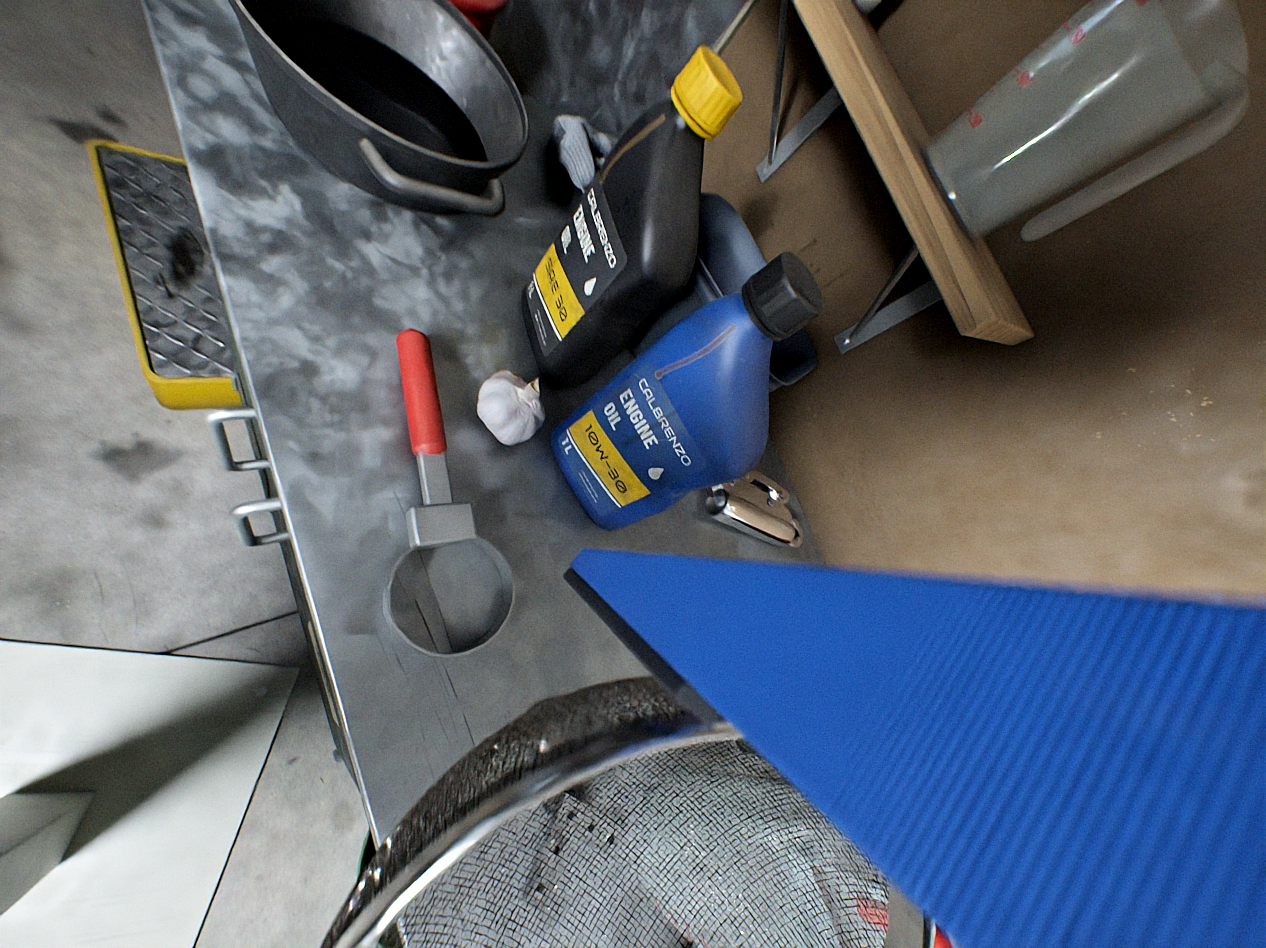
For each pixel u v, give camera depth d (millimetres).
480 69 410
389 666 263
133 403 898
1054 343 402
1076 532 416
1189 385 351
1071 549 421
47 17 1026
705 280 390
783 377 413
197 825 761
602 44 723
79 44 1047
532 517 354
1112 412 384
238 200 298
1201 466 354
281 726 874
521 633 318
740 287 476
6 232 867
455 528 293
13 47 969
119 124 1043
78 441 834
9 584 732
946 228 257
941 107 427
